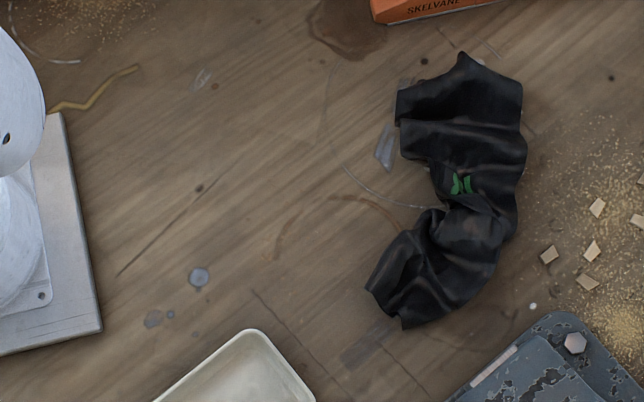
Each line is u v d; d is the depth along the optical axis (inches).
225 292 29.90
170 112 31.58
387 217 30.59
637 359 29.37
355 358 29.33
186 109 31.61
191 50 32.21
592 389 28.55
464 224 28.90
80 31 32.39
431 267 28.99
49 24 32.43
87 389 29.05
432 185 30.91
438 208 30.69
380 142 31.30
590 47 32.29
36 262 29.40
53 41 32.28
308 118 31.54
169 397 28.61
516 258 30.24
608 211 30.66
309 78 31.94
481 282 29.14
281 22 32.51
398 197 30.79
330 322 29.65
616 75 32.01
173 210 30.64
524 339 28.96
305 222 30.55
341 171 31.03
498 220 28.52
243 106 31.65
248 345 29.25
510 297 29.89
